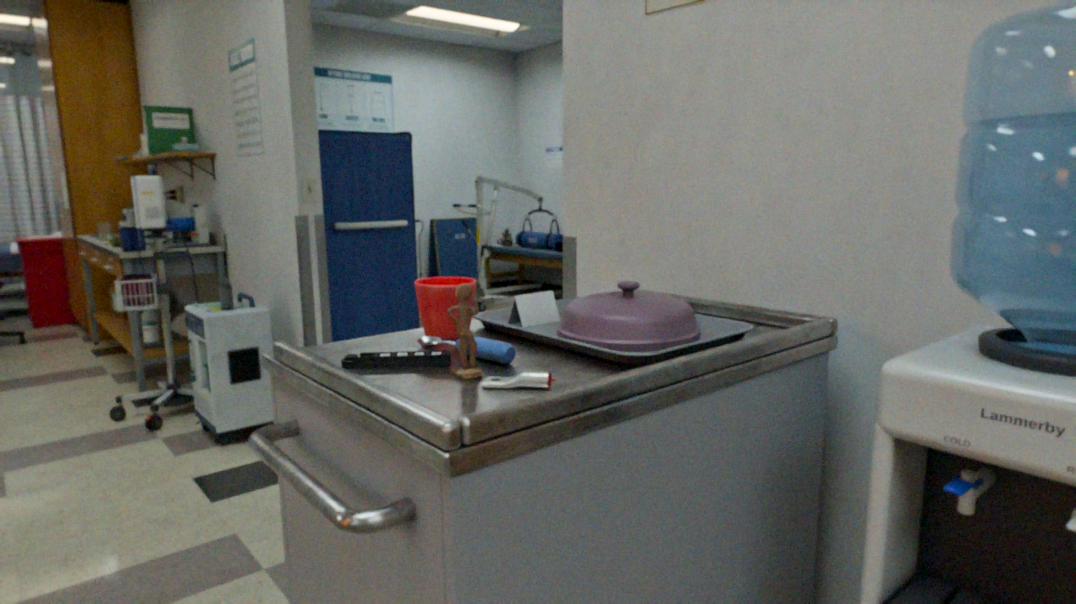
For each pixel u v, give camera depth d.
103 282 5.467
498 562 0.732
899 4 1.086
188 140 4.313
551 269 7.642
